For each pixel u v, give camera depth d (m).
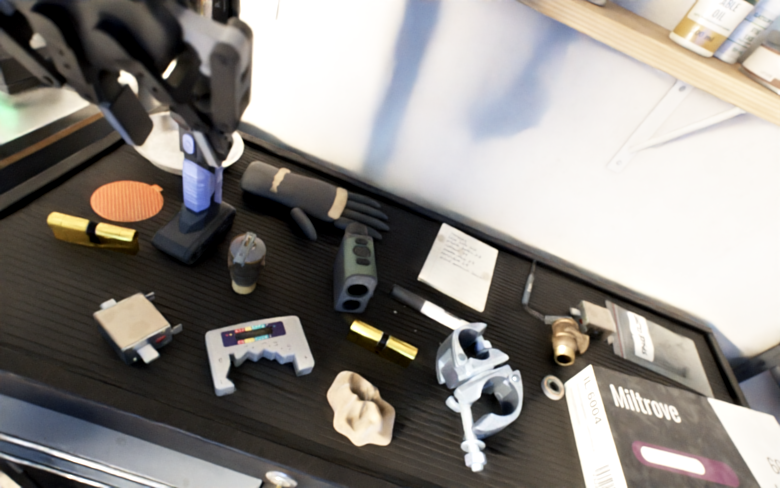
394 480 0.389
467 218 0.759
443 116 0.638
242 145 0.612
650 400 0.496
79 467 0.432
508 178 0.687
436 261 0.617
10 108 0.548
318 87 0.647
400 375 0.470
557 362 0.555
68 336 0.378
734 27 0.386
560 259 0.779
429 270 0.598
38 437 0.374
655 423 0.473
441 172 0.705
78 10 0.173
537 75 0.571
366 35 0.581
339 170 0.744
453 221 0.699
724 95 0.369
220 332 0.412
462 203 0.739
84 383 0.349
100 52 0.193
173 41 0.178
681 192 0.642
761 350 0.831
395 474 0.392
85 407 0.363
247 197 0.582
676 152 0.603
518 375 0.456
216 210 0.482
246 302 0.466
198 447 0.375
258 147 0.665
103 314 0.373
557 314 0.638
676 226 0.683
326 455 0.384
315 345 0.459
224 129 0.222
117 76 0.235
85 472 0.430
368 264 0.466
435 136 0.663
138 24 0.172
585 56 0.543
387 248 0.608
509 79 0.582
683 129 0.500
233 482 0.401
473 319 0.570
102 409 0.349
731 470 0.464
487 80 0.589
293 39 0.605
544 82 0.576
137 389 0.368
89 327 0.390
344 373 0.428
